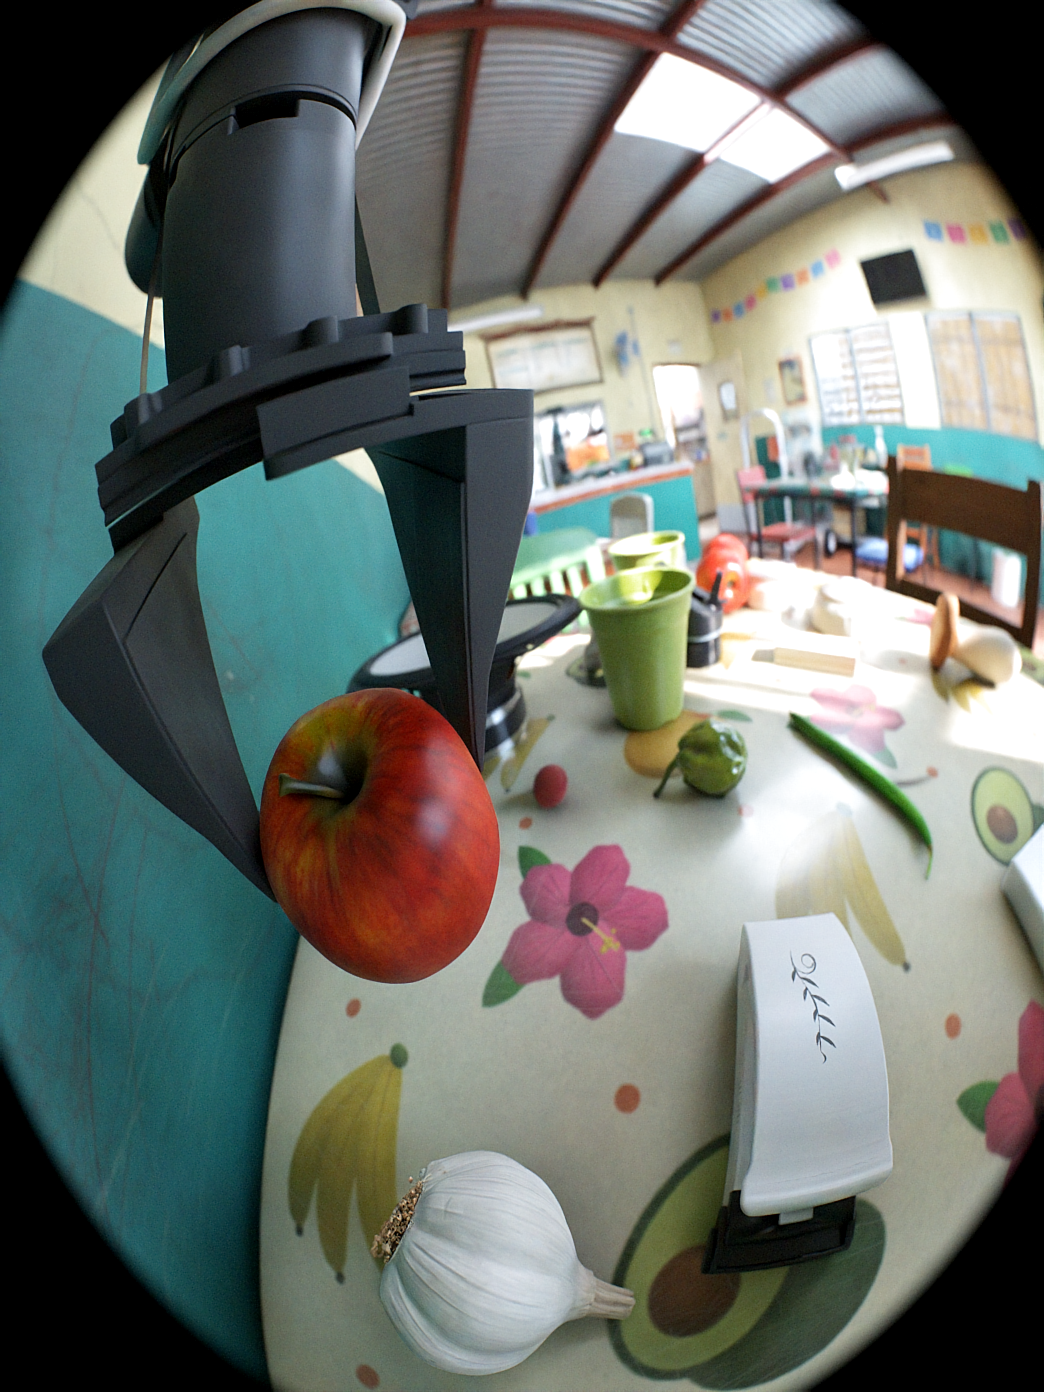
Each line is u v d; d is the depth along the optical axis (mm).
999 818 84
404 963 70
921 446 1868
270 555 310
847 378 3236
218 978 122
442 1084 116
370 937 65
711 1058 99
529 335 3639
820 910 124
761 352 3428
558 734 316
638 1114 92
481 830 83
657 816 210
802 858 149
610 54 666
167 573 62
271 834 68
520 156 1469
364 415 56
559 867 201
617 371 3998
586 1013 131
